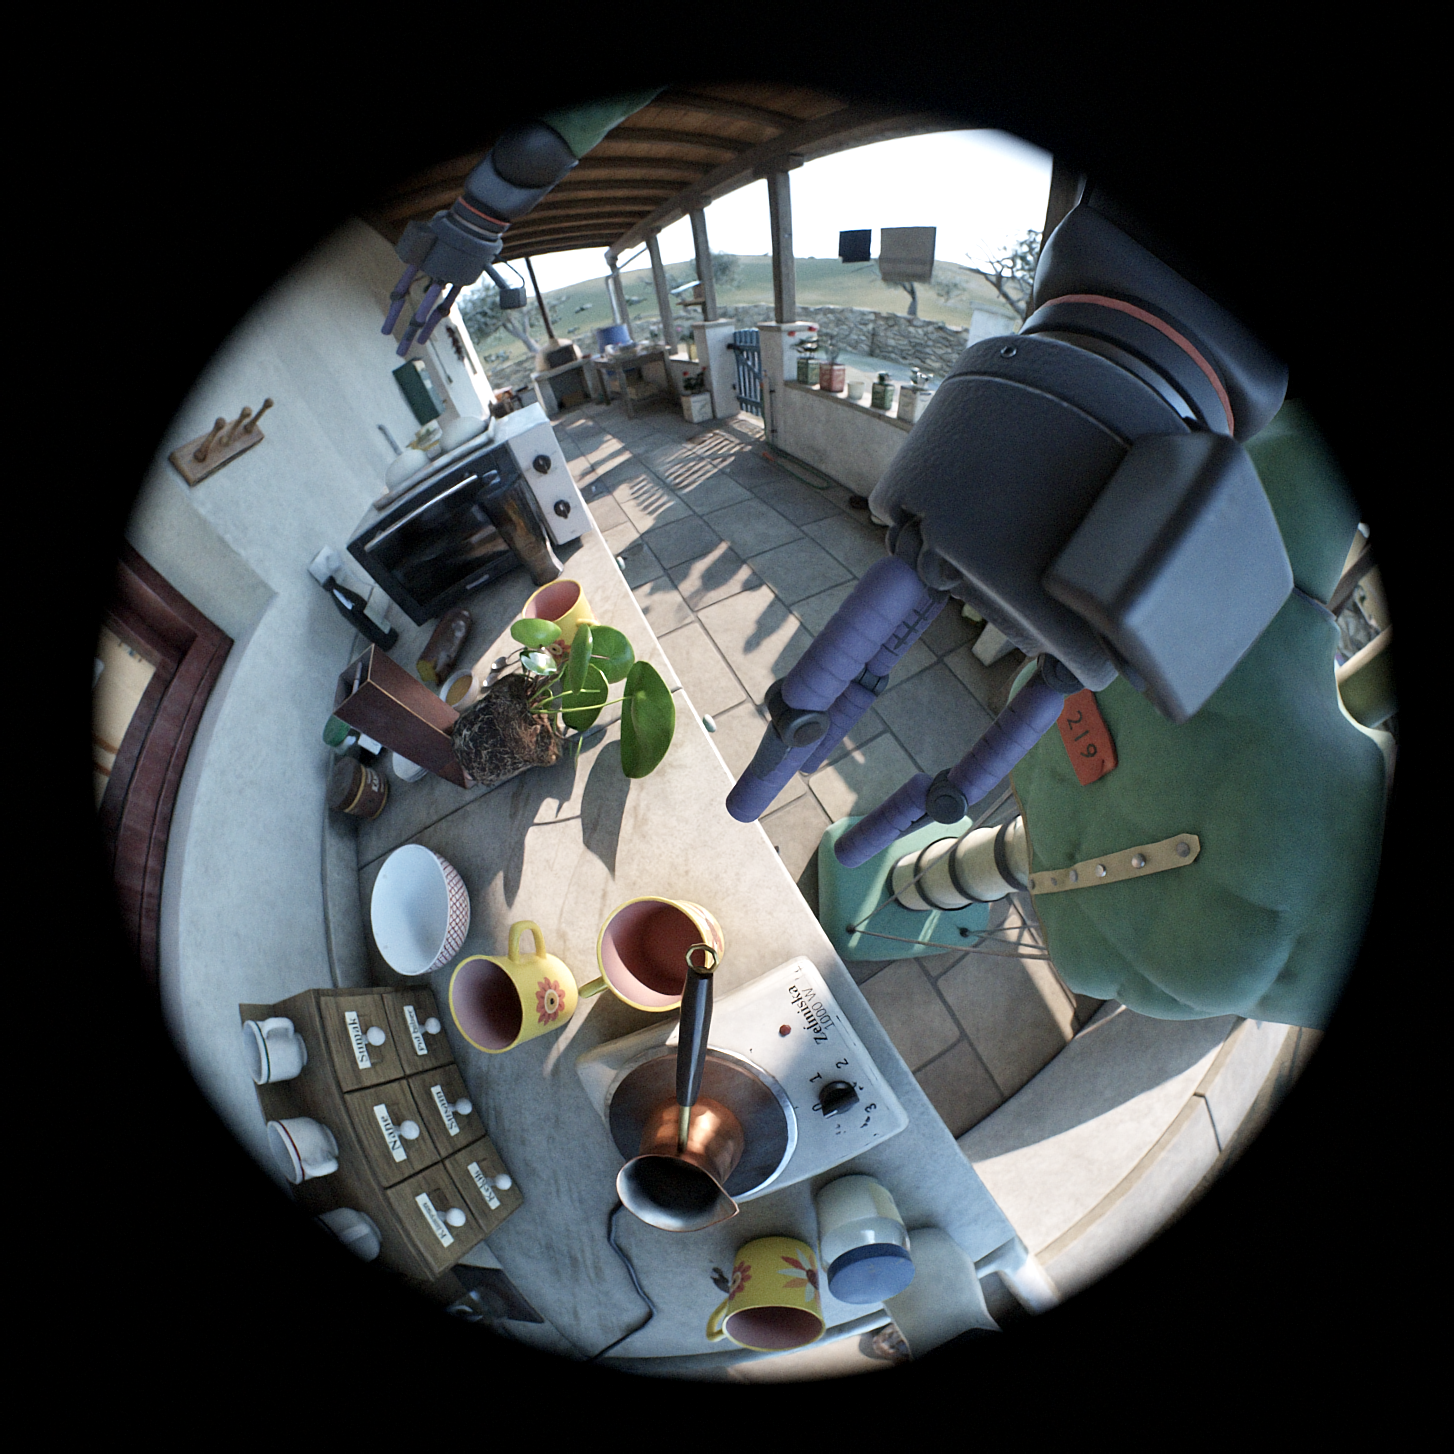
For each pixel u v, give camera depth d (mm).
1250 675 85
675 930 319
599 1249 145
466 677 476
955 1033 855
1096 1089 482
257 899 189
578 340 6741
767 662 1554
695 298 2071
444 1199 105
